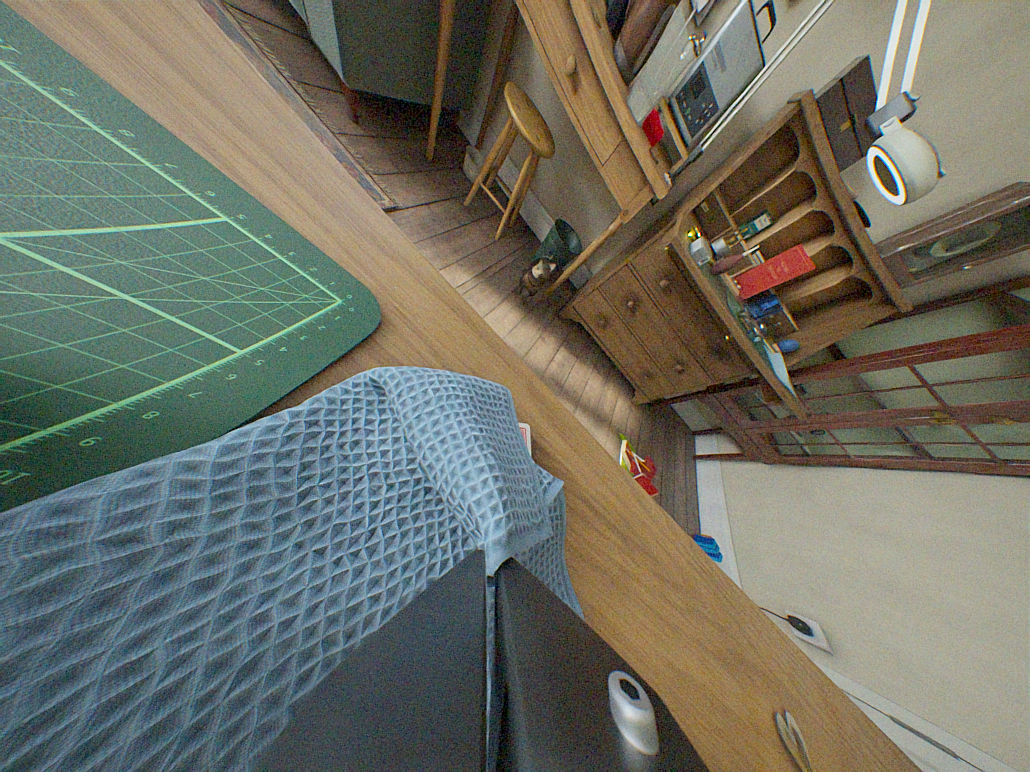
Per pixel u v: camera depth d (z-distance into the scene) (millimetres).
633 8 879
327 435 104
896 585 1255
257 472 88
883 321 1303
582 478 209
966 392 1415
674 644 208
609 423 1537
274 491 89
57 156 107
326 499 97
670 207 1365
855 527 1400
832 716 300
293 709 87
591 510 203
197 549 79
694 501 1832
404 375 118
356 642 94
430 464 101
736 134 1160
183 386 99
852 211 1011
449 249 1208
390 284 163
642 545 226
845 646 1225
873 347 1402
